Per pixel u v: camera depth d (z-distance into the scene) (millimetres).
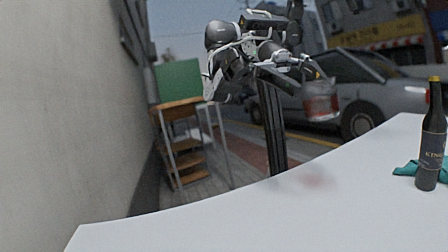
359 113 1838
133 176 1142
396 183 223
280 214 264
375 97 1591
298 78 2975
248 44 379
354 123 1951
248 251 201
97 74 817
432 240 83
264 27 343
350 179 297
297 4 571
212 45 548
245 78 471
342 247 159
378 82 1537
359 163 342
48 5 295
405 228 131
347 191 265
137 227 279
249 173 2041
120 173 899
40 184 260
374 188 241
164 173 2510
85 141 576
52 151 347
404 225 136
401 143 351
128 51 1801
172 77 2789
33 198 219
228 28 546
